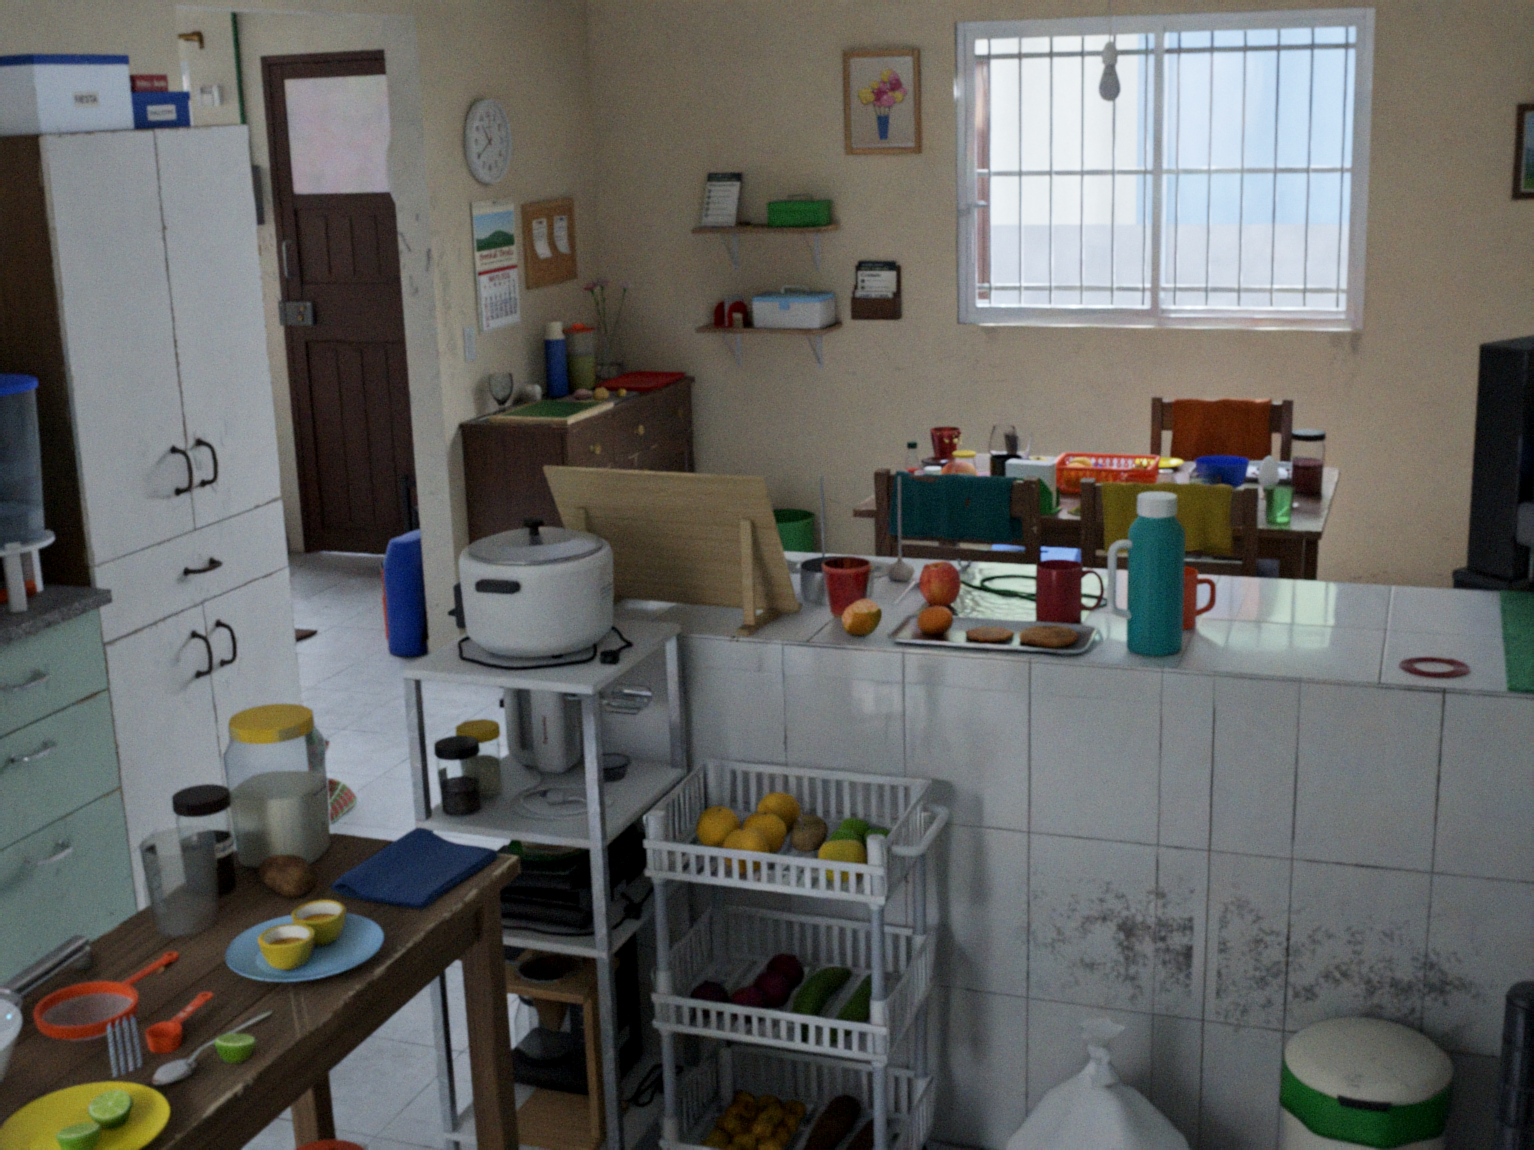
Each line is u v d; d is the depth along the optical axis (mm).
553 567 2958
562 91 6726
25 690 3649
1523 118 5844
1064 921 3122
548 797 3109
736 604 3343
